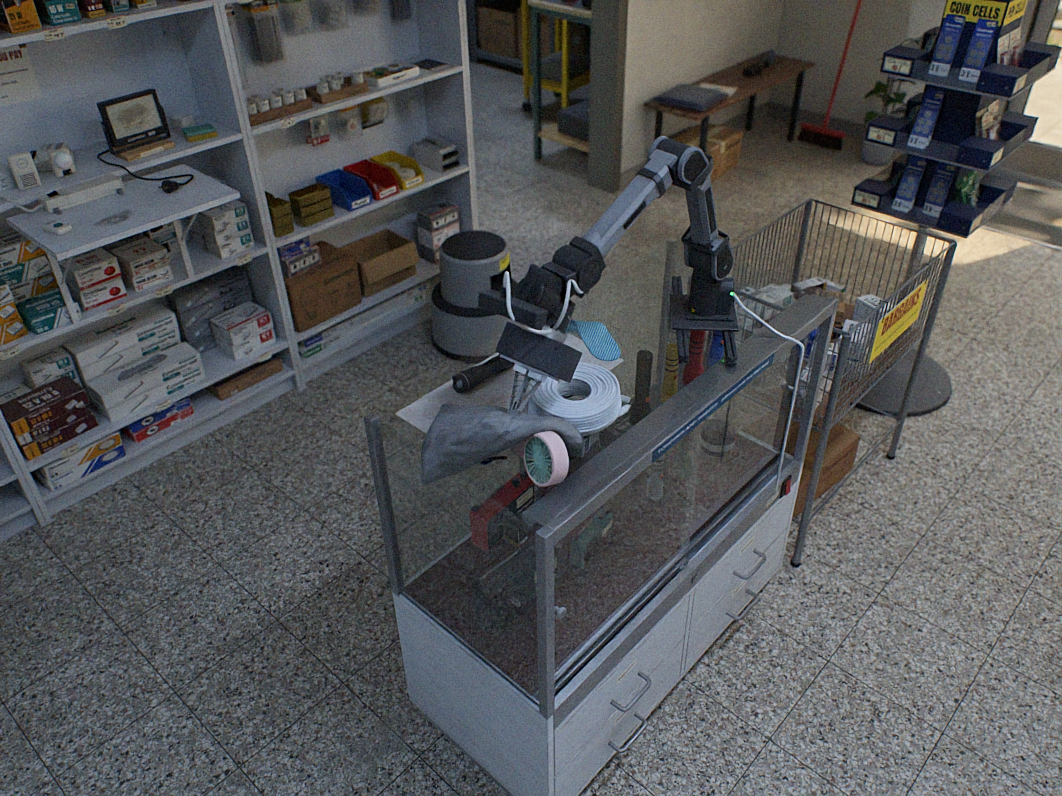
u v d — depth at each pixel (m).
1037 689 2.241
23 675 2.287
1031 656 2.321
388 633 2.381
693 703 2.205
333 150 3.259
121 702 2.220
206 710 2.198
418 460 2.955
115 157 2.536
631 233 4.329
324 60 3.086
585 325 1.846
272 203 2.985
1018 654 2.326
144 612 2.447
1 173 2.323
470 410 1.552
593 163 4.708
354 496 2.815
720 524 2.114
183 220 2.922
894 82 5.054
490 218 4.476
